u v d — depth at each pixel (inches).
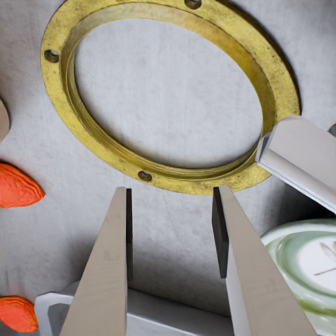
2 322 22.35
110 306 7.52
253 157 12.75
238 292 8.02
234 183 13.62
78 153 14.77
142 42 11.98
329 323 14.97
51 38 12.43
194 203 14.70
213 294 17.02
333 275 14.34
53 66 12.93
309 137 9.69
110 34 12.08
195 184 14.03
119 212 9.15
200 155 13.56
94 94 13.30
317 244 13.81
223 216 9.19
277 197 13.70
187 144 13.45
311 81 11.39
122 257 8.29
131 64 12.43
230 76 11.88
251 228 8.85
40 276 19.27
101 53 12.48
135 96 12.98
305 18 10.57
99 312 7.43
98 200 15.76
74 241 17.37
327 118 11.84
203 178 13.59
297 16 10.59
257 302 7.60
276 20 10.77
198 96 12.45
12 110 14.46
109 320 7.32
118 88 12.97
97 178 15.18
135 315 16.67
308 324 7.30
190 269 16.56
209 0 10.75
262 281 7.92
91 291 7.73
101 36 12.19
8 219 17.65
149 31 11.75
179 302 17.82
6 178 15.83
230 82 11.97
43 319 18.44
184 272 16.74
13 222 17.67
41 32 12.59
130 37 11.98
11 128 14.91
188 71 12.11
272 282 7.90
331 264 14.11
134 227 16.06
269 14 10.73
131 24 11.77
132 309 17.28
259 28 10.91
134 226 16.04
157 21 11.54
